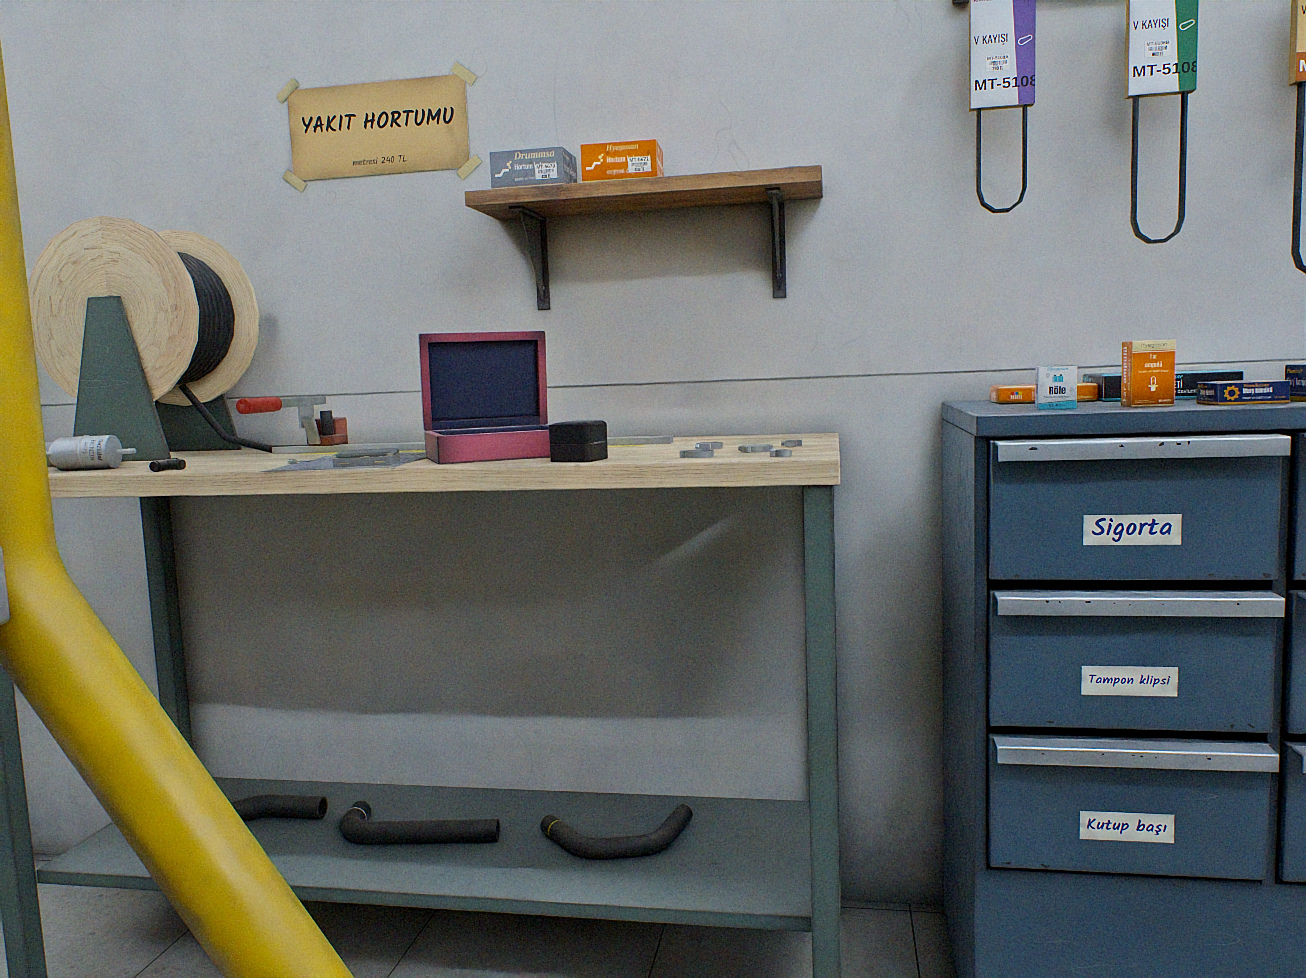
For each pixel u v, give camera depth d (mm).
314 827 1840
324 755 2111
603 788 2007
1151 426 1313
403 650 2049
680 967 1748
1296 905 1378
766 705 1926
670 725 1966
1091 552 1346
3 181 312
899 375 1809
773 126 1793
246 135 1973
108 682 321
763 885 1573
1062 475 1341
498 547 1984
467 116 1890
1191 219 1691
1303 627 1310
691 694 1950
